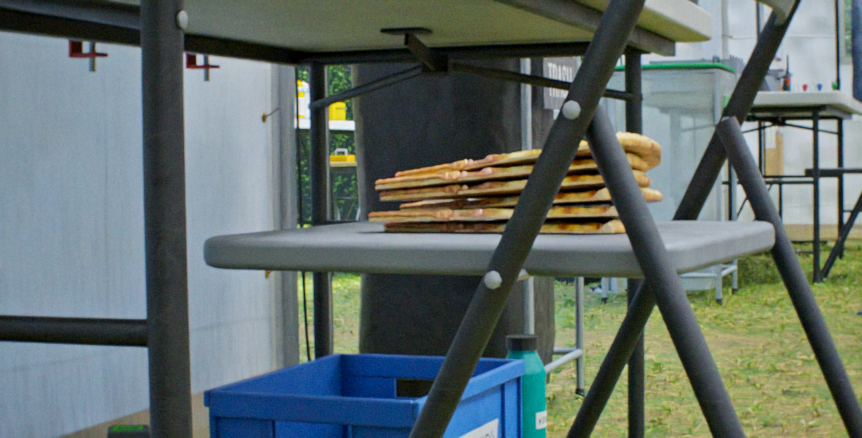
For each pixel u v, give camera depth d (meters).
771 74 6.507
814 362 3.685
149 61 0.954
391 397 2.265
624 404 3.040
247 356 2.765
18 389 2.070
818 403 2.997
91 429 2.249
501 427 2.128
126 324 0.976
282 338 2.891
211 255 1.169
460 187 1.194
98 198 2.276
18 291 2.073
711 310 4.986
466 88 2.863
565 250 1.043
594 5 1.879
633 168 1.164
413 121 2.900
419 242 1.092
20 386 2.075
